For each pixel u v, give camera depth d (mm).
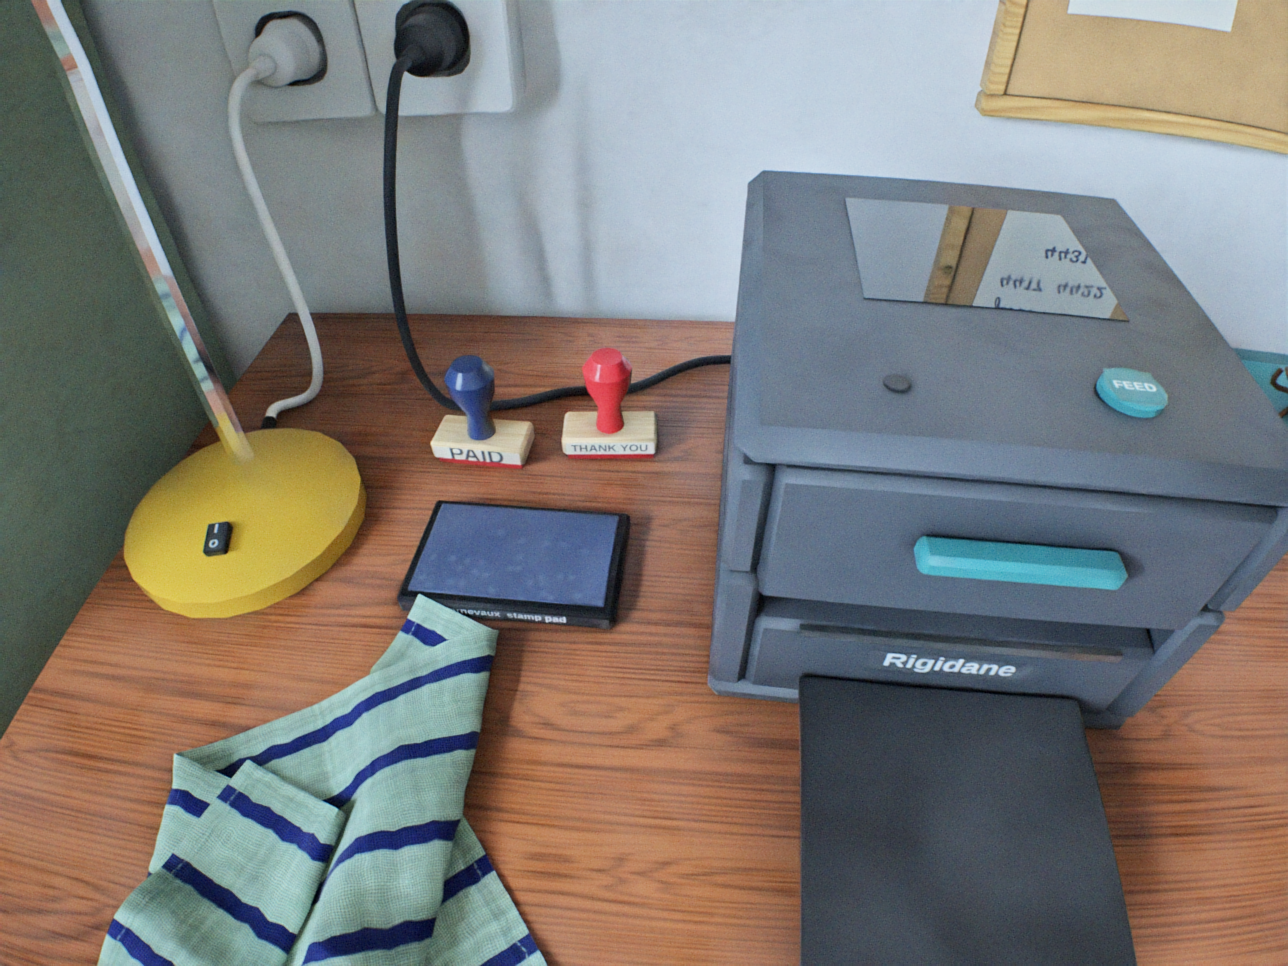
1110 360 212
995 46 365
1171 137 397
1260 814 249
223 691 302
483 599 321
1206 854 241
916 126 414
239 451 363
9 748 281
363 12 362
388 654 313
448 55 360
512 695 300
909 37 379
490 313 536
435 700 282
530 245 493
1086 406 197
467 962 229
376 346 482
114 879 245
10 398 358
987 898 209
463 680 289
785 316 231
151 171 469
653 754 281
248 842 254
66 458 401
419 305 536
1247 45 340
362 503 373
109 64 414
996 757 241
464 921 238
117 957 217
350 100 397
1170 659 234
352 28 368
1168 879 237
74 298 398
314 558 338
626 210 470
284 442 384
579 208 471
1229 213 424
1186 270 457
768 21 381
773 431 194
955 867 216
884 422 194
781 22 381
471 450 387
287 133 446
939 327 225
